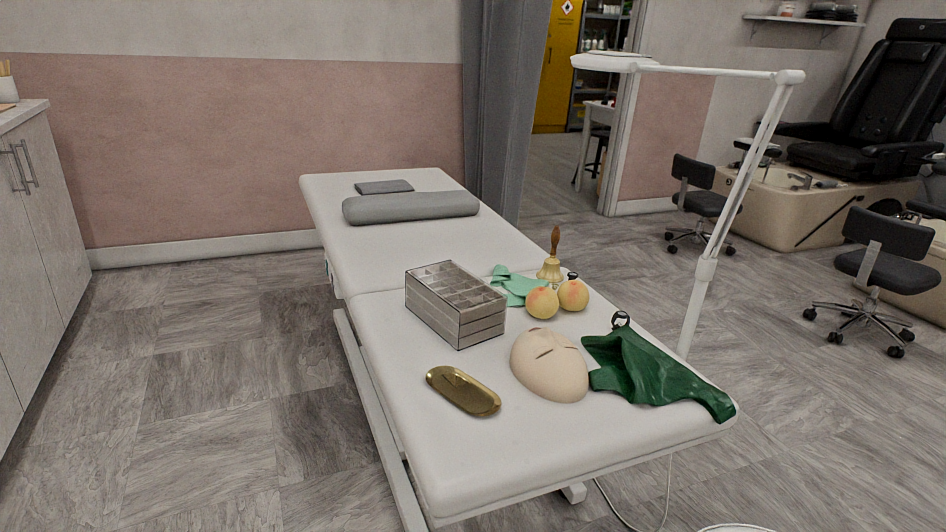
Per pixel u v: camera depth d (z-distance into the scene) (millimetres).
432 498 826
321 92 2763
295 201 2955
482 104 2815
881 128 3676
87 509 1448
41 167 2007
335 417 1828
